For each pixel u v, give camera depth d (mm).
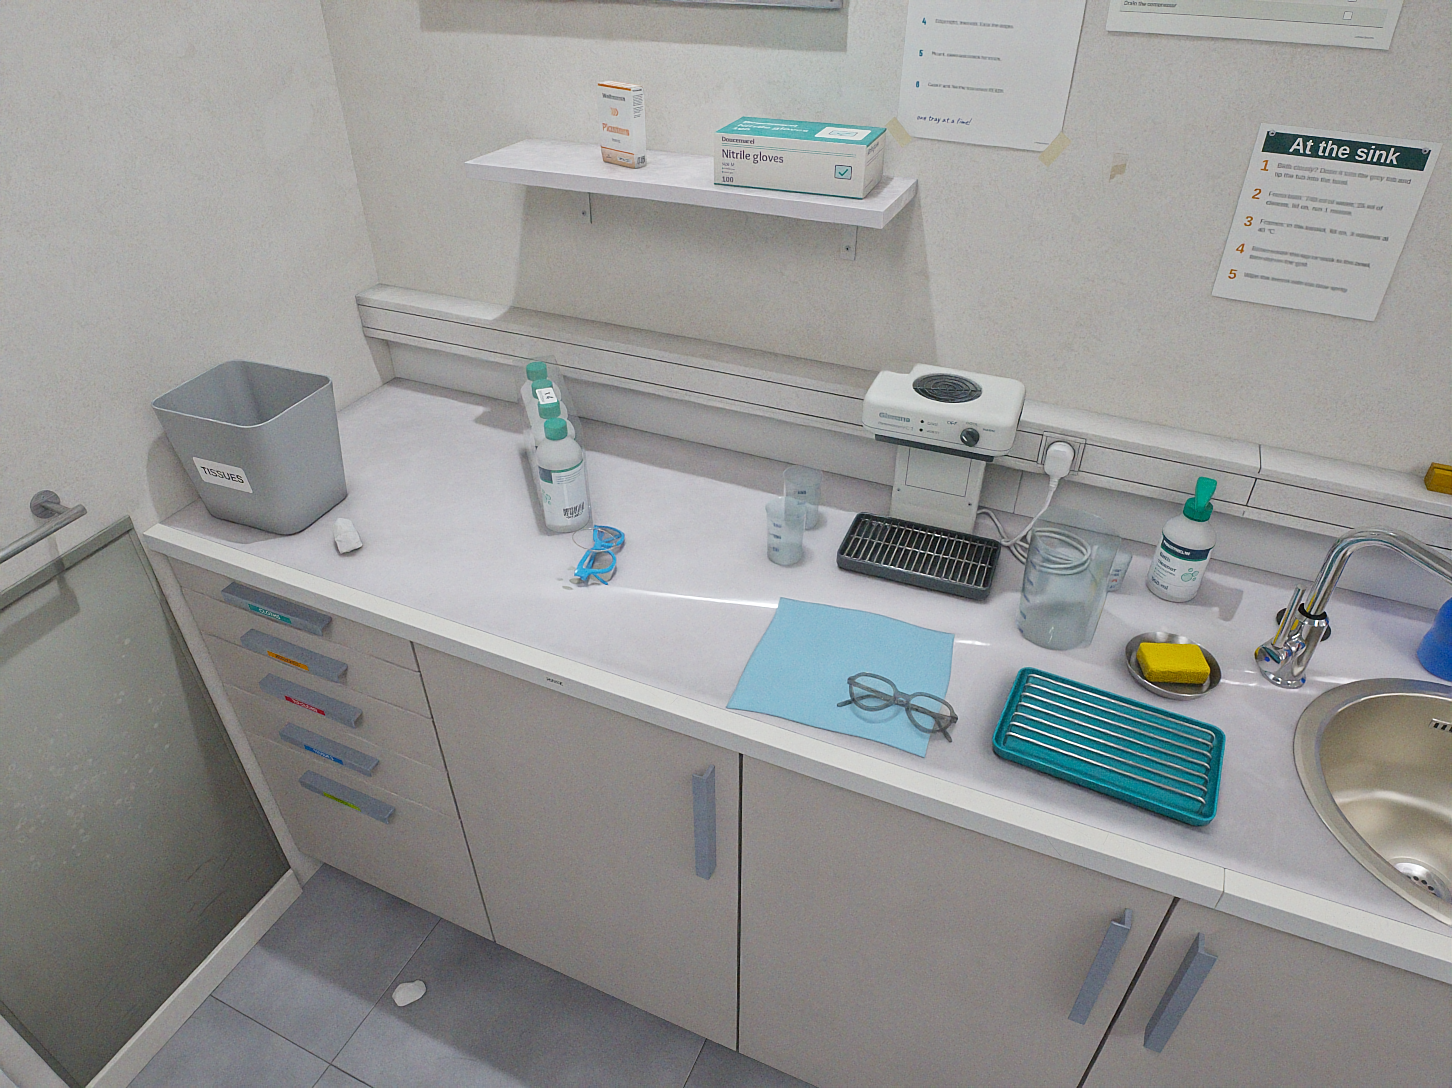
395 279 1719
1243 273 1135
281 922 1873
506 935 1693
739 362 1443
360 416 1707
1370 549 1240
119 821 1481
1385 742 1156
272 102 1431
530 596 1278
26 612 1262
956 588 1261
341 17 1462
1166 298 1190
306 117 1497
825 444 1515
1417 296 1069
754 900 1285
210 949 1731
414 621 1235
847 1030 1377
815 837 1150
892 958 1226
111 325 1282
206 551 1364
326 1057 1652
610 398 1647
